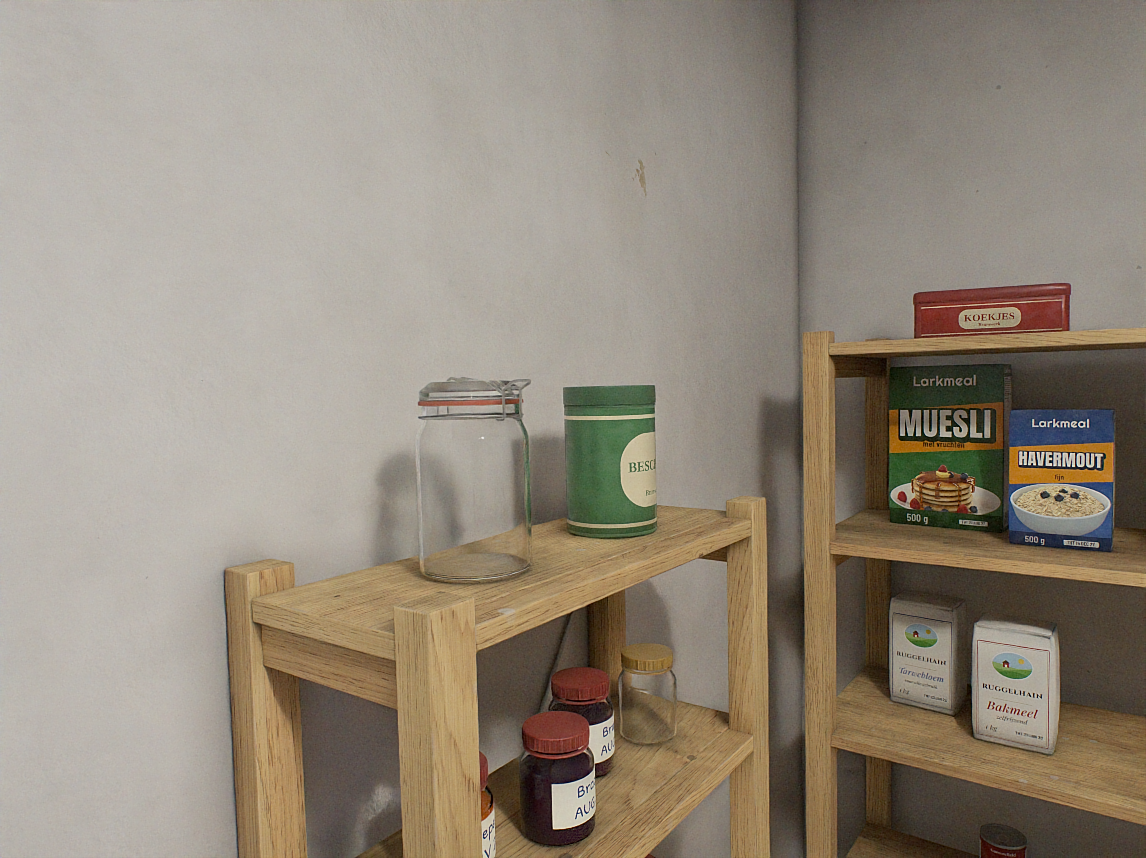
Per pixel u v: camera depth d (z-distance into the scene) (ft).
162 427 1.980
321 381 2.362
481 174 2.918
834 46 5.378
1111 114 4.499
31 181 1.739
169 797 2.009
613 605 3.473
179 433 2.015
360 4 2.458
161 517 1.982
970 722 4.456
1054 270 4.708
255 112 2.174
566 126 3.341
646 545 2.599
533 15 3.150
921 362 5.177
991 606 5.021
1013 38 4.758
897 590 5.356
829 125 5.430
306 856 2.203
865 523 4.786
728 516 3.075
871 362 5.005
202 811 2.080
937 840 5.304
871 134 5.272
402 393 2.622
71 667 1.819
